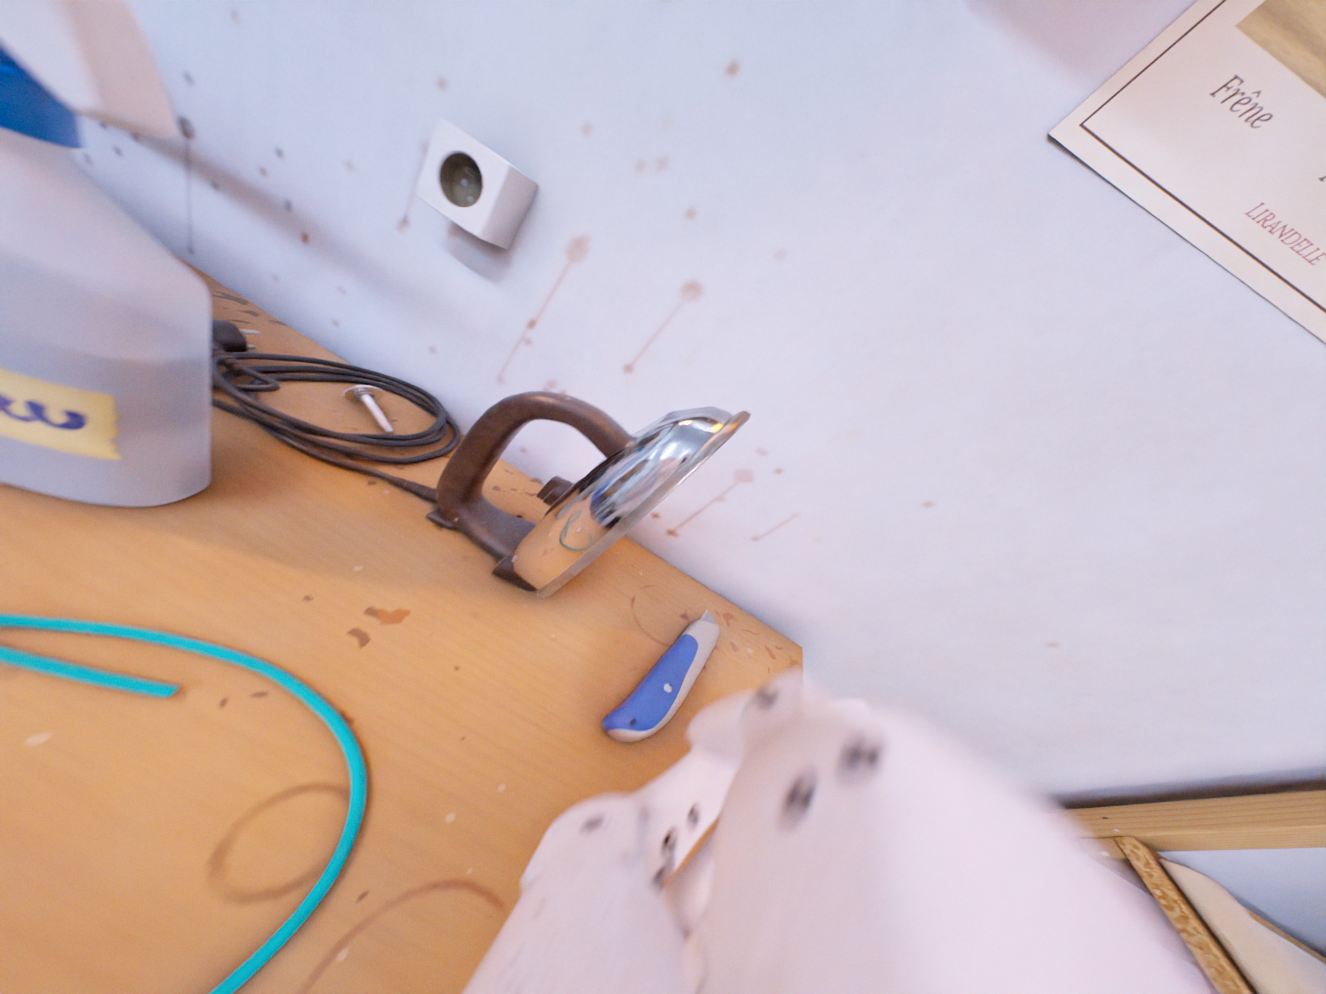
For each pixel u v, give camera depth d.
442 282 0.369
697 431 0.230
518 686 0.247
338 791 0.171
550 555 0.270
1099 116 0.213
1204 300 0.239
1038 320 0.265
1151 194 0.223
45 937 0.116
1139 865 0.405
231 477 0.255
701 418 0.230
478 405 0.431
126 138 0.382
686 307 0.322
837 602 0.435
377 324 0.413
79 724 0.149
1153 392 0.268
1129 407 0.276
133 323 0.146
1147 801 0.460
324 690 0.195
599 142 0.281
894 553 0.385
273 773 0.165
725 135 0.261
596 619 0.325
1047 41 0.206
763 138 0.256
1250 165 0.209
